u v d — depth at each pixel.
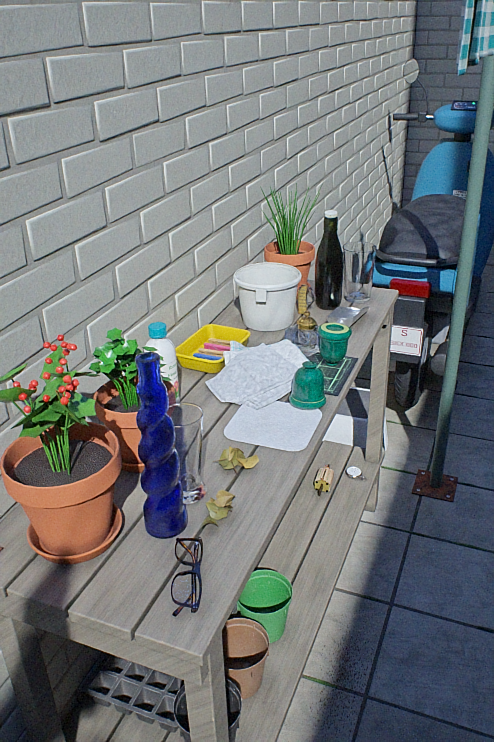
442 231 2.304
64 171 1.095
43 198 1.056
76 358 1.210
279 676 1.438
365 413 2.322
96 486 0.917
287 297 1.632
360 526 2.140
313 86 2.226
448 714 1.561
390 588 1.910
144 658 0.896
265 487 1.128
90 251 1.195
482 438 2.555
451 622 1.796
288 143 2.081
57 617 0.932
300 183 2.262
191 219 1.552
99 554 0.993
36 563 0.985
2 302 1.006
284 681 1.427
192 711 0.953
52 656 1.284
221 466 1.183
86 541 0.977
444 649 1.721
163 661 0.882
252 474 1.161
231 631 1.439
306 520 1.877
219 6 1.507
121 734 1.330
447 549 2.039
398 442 2.546
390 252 2.263
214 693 0.923
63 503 0.901
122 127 1.225
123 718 1.361
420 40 3.797
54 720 1.194
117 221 1.266
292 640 1.520
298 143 2.170
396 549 2.046
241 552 0.995
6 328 1.027
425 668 1.673
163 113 1.354
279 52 1.894
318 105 2.317
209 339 1.602
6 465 0.957
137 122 1.269
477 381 2.936
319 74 2.274
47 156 1.052
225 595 0.922
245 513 1.071
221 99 1.595
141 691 1.366
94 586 0.943
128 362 1.121
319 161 2.433
